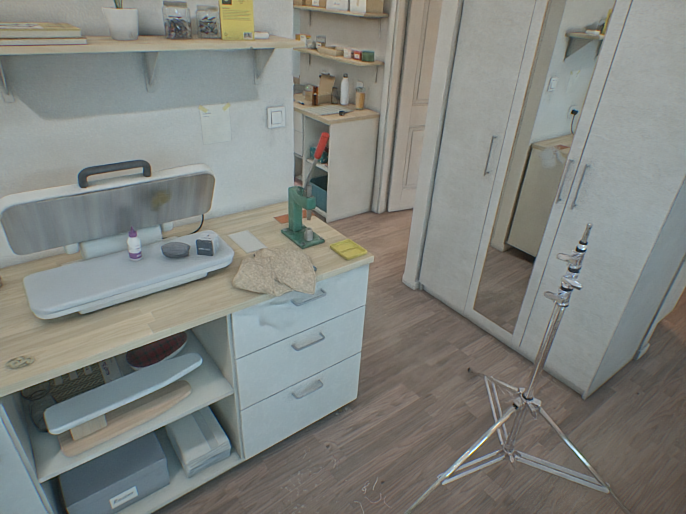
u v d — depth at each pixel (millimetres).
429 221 2917
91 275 1433
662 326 2983
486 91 2334
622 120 1870
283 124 1991
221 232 1880
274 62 1853
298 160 4514
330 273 1675
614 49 1821
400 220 4154
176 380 1706
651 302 2348
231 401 1754
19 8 1314
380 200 4179
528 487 1949
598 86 1905
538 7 2012
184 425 1864
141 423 1530
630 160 1887
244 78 1806
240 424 1785
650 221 1890
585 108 1970
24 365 1187
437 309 3013
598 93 1913
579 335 2292
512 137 2286
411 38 3537
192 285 1545
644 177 1863
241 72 1789
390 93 3701
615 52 1829
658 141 1789
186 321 1381
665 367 2644
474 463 1846
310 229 1811
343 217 4123
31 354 1229
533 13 2036
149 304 1443
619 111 1870
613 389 2471
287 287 1551
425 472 1984
